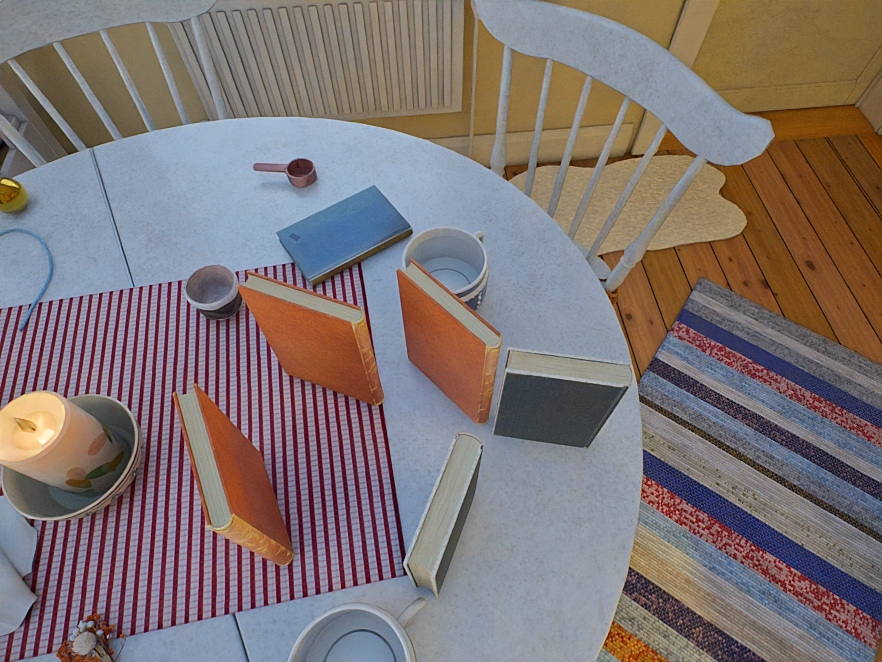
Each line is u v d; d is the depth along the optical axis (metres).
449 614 0.634
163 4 1.093
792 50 1.987
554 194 1.232
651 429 1.528
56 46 1.075
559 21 0.989
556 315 0.842
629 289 1.778
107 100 1.681
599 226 1.902
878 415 1.549
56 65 1.571
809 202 1.972
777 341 1.672
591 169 2.044
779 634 1.272
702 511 1.414
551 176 2.025
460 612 0.635
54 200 0.966
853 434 1.520
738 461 1.481
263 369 0.794
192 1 1.102
